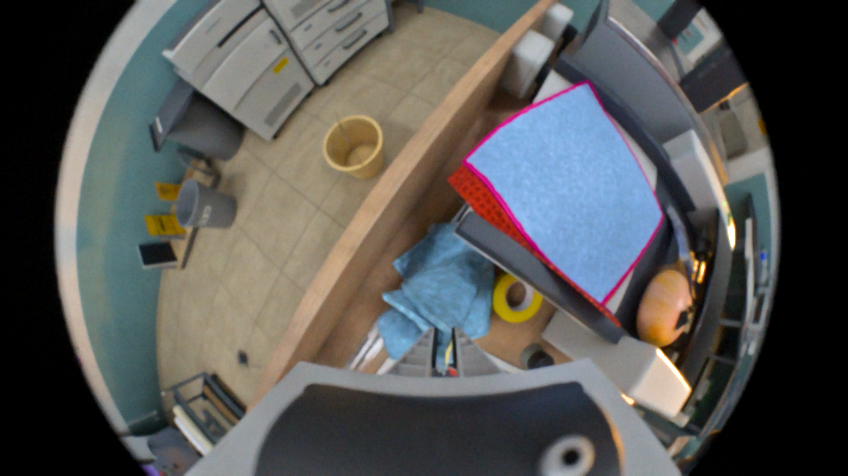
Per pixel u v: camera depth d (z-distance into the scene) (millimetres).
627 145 179
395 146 1240
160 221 958
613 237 169
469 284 213
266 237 1225
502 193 177
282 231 1224
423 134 183
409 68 1294
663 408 76
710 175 97
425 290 188
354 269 209
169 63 476
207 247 1245
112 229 502
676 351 119
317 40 889
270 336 1167
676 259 163
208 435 586
